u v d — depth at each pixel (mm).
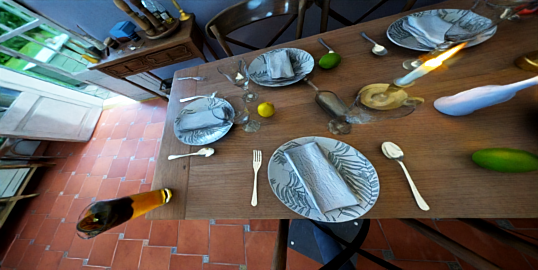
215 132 435
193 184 386
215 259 905
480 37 351
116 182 1371
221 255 907
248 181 353
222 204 345
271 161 339
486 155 240
